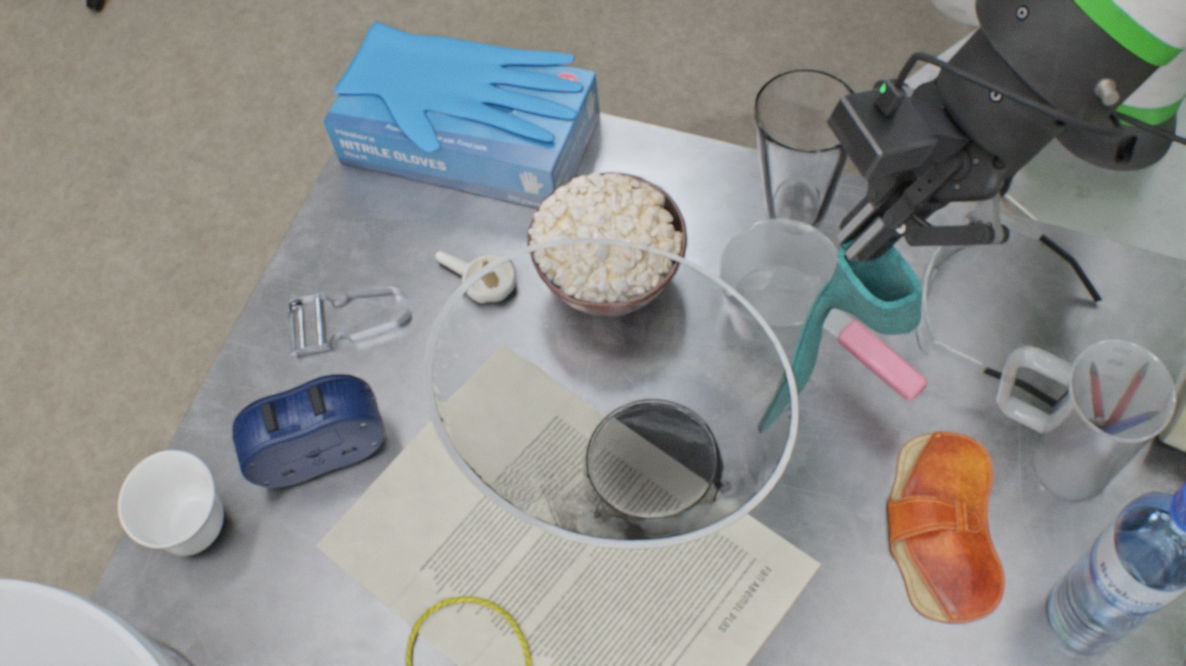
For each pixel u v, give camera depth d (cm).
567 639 88.2
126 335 216.6
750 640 87.0
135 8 264.9
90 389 211.0
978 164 64.7
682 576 90.1
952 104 62.7
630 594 89.7
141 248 227.2
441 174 109.9
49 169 240.7
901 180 69.3
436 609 89.8
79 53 258.8
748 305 85.9
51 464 203.2
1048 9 56.3
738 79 237.4
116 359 214.0
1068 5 55.5
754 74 237.8
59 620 69.3
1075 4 55.3
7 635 71.7
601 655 87.3
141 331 216.8
